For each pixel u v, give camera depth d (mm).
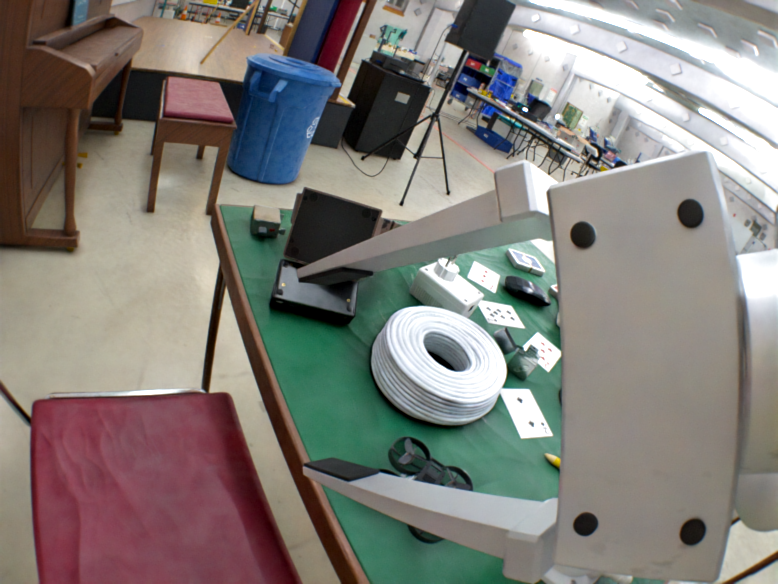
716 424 60
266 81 2073
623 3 6079
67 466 460
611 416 78
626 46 8319
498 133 7802
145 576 395
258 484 592
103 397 611
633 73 11671
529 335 727
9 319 1026
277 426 430
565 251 90
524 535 94
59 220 1499
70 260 1359
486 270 871
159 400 633
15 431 785
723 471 57
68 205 1269
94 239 1510
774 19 2096
